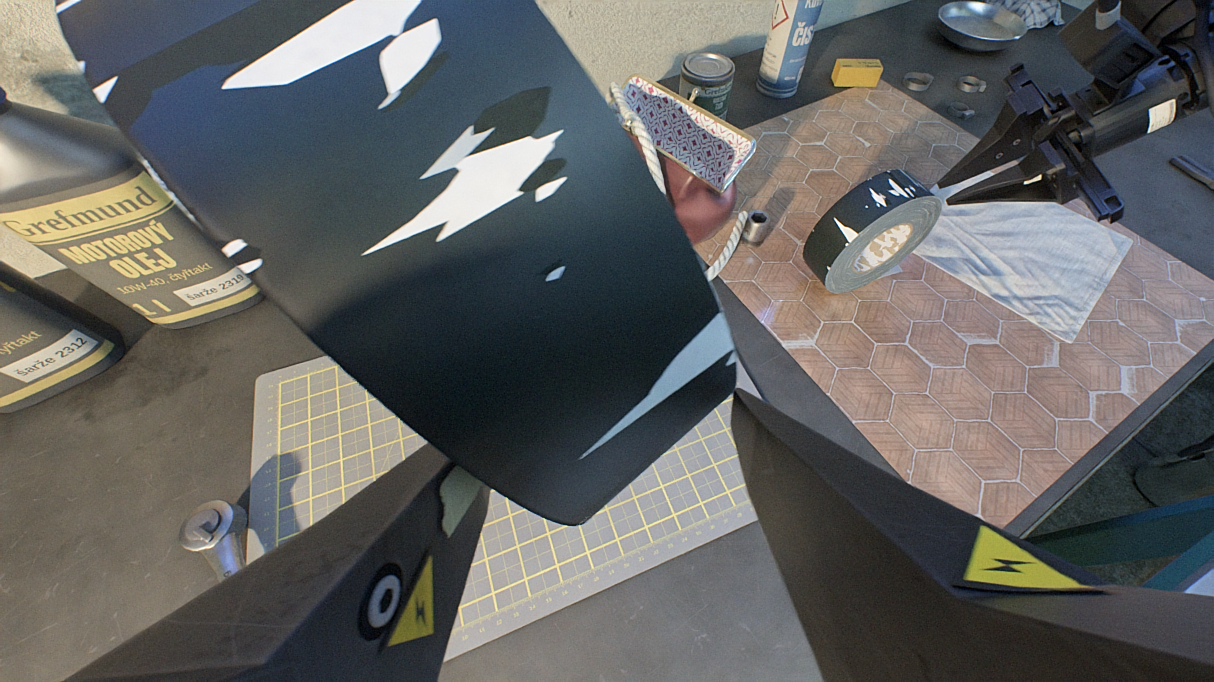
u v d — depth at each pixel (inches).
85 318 17.01
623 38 27.24
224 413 16.77
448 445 2.15
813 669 12.89
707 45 30.74
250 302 19.17
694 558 14.38
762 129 26.81
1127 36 11.40
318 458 15.78
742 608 13.67
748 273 20.75
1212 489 44.15
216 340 18.46
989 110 28.36
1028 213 23.14
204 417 16.67
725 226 22.37
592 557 14.23
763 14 31.30
